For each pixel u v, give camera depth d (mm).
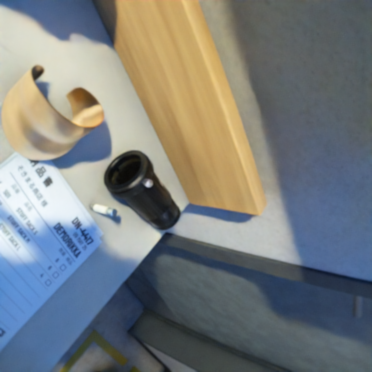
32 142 211
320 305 682
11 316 233
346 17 188
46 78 241
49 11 233
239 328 1041
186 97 276
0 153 221
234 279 823
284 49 230
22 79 204
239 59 257
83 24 257
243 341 1109
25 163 234
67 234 266
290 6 205
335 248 339
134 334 1454
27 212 238
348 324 670
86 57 264
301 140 276
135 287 1385
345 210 297
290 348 930
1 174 221
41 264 250
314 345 830
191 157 326
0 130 219
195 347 1298
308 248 365
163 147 341
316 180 295
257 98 274
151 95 299
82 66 263
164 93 288
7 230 227
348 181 274
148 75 283
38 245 247
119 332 1449
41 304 252
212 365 1208
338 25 195
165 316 1441
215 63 248
